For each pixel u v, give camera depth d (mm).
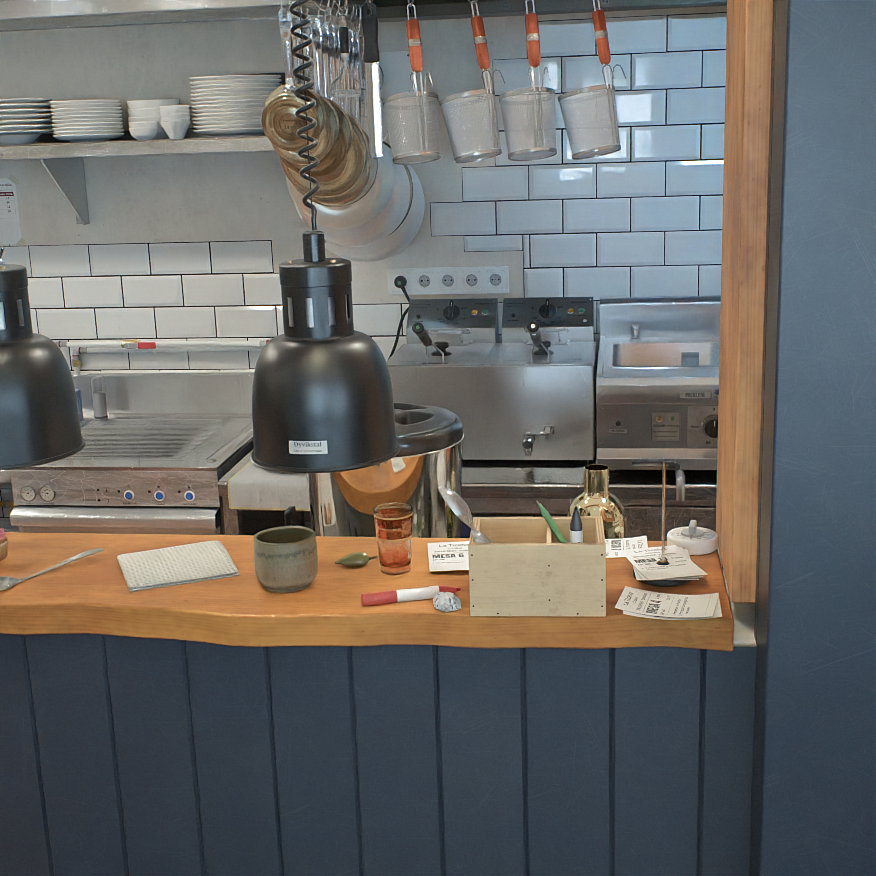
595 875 1676
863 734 1464
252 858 1746
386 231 3416
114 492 3440
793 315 1357
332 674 1658
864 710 1457
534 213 3773
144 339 4053
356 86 3474
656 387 3111
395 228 3502
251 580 1725
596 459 3405
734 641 1580
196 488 3402
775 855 1519
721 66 3593
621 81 3643
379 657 1642
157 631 1646
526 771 1655
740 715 1590
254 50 3779
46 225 4010
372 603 1615
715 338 3622
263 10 3515
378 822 1704
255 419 1658
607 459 3166
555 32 3635
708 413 3150
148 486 3421
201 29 3786
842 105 1297
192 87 3579
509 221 3789
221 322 3999
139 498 3434
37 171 3970
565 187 3741
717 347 3541
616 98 3656
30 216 4010
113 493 3441
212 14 3579
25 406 1682
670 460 3143
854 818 1492
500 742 1648
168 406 4041
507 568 1552
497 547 1546
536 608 1561
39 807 1776
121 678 1705
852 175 1313
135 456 3514
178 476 3401
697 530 1794
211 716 1700
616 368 3238
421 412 2085
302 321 1623
